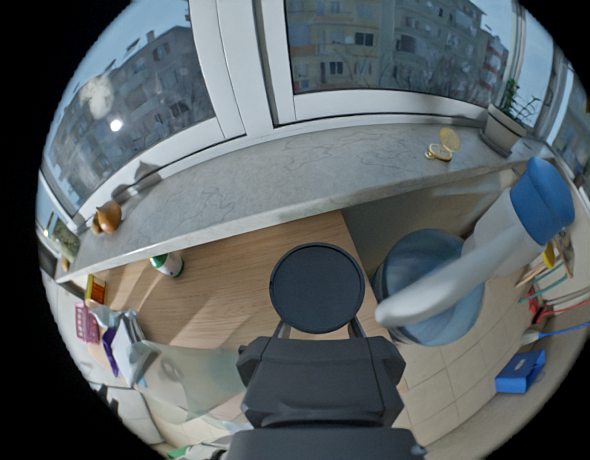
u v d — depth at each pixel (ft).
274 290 0.509
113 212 0.566
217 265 1.041
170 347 0.653
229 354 0.710
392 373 0.277
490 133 0.991
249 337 0.785
